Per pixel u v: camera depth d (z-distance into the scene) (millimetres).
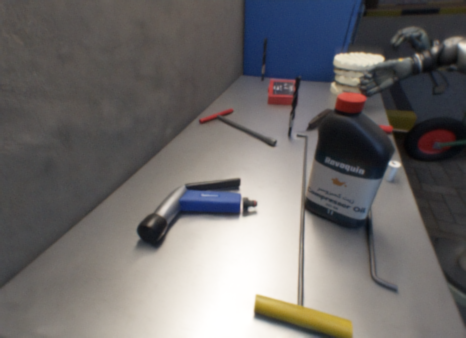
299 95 1096
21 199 425
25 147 415
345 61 1028
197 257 448
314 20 1150
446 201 1956
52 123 445
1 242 414
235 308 383
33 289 412
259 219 520
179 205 514
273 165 676
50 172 457
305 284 414
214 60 1006
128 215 526
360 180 444
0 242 413
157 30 655
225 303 388
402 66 872
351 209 479
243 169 659
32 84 410
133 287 408
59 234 498
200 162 682
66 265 441
